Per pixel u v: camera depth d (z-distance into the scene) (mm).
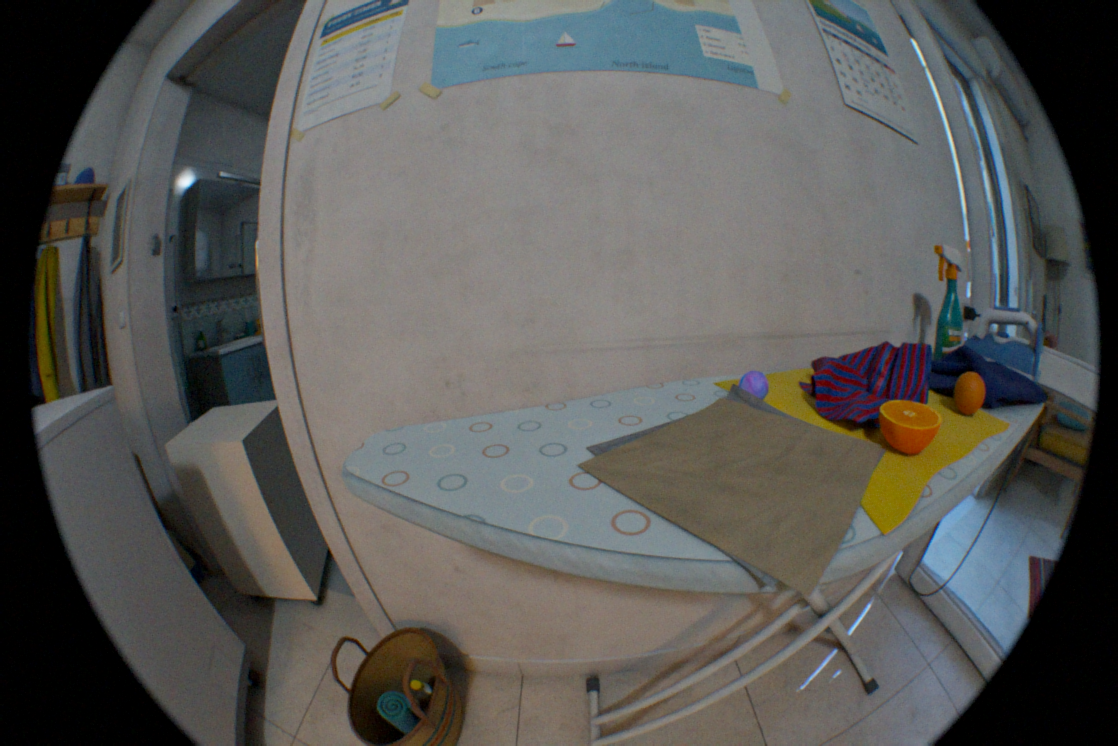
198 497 586
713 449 272
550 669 677
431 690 520
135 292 503
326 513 570
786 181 453
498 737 467
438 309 498
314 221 466
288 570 737
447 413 530
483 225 474
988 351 307
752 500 197
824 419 293
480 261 485
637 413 369
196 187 1074
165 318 685
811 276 484
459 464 280
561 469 269
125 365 526
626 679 656
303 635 648
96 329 426
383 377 519
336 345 509
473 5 385
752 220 468
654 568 163
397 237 476
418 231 475
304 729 292
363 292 492
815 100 413
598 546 180
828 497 177
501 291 493
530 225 475
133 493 245
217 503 621
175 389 735
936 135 387
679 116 437
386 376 519
